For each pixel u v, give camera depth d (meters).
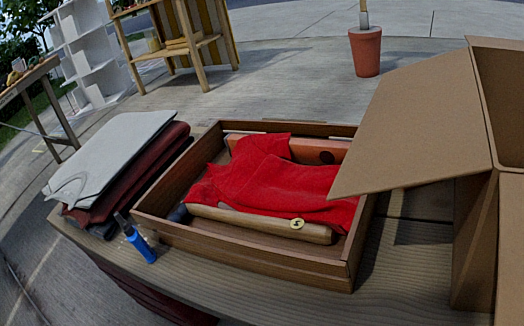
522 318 0.152
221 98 1.931
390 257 0.423
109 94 2.302
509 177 0.197
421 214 0.484
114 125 0.610
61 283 0.763
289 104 1.759
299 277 0.376
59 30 1.704
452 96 0.315
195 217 0.481
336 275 0.347
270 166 0.529
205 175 0.569
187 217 0.473
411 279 0.392
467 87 0.317
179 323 0.678
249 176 0.540
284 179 0.526
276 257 0.353
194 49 1.831
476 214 0.256
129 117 0.635
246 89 2.009
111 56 2.108
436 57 0.439
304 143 0.553
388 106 0.366
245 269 0.408
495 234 0.243
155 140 0.566
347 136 0.579
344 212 0.473
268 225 0.431
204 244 0.400
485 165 0.209
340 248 0.426
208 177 0.564
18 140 1.990
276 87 1.983
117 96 2.214
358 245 0.387
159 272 0.401
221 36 2.215
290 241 0.439
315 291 0.384
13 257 0.801
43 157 1.572
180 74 2.512
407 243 0.441
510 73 0.434
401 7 4.127
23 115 2.721
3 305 0.569
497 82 0.449
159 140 0.568
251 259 0.380
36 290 0.703
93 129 1.814
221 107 1.816
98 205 0.441
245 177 0.540
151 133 0.547
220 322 0.739
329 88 1.900
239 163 0.550
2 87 0.807
